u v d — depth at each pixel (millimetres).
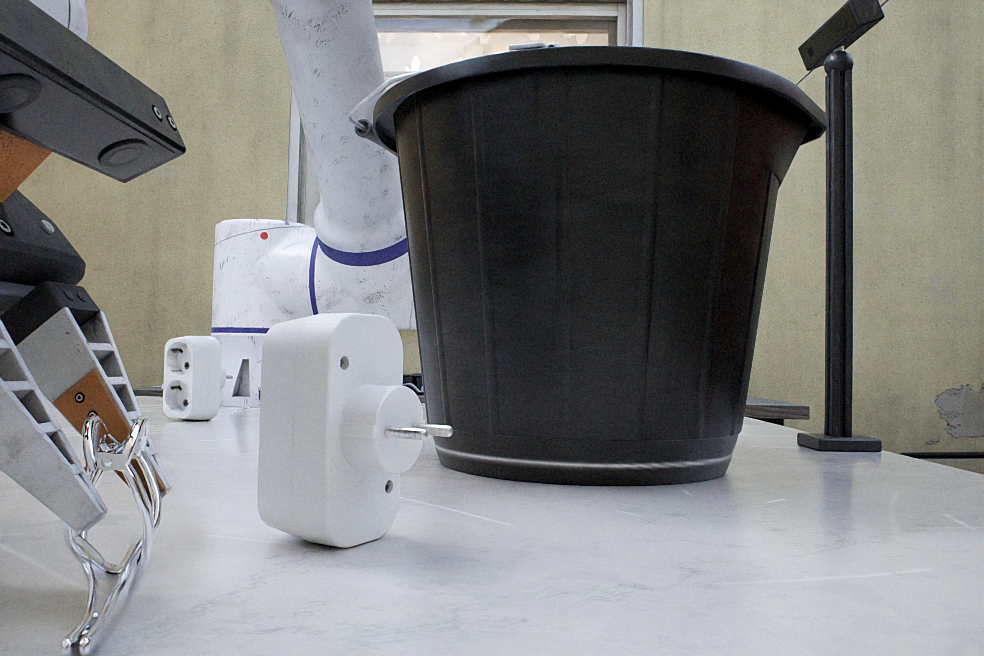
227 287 1234
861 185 2679
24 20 223
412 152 574
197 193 2774
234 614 249
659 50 476
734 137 518
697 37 2722
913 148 2677
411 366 2719
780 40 2710
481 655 220
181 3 2804
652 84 494
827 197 799
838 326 780
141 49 2803
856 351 2659
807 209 2684
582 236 502
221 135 2778
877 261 2667
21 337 280
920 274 2660
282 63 2779
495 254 522
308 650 221
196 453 641
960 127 2673
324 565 311
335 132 1028
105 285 2775
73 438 722
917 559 337
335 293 1215
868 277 2667
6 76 220
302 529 335
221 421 941
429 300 573
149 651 216
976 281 2651
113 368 295
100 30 2813
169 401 940
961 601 277
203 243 2766
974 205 2661
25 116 243
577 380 511
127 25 2809
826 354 794
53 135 261
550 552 341
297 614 251
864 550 353
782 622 253
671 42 2725
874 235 2671
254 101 2778
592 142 496
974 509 458
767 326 2674
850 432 776
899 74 2688
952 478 585
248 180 2768
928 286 2657
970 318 2647
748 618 257
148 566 302
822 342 2665
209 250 2764
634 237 502
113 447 269
